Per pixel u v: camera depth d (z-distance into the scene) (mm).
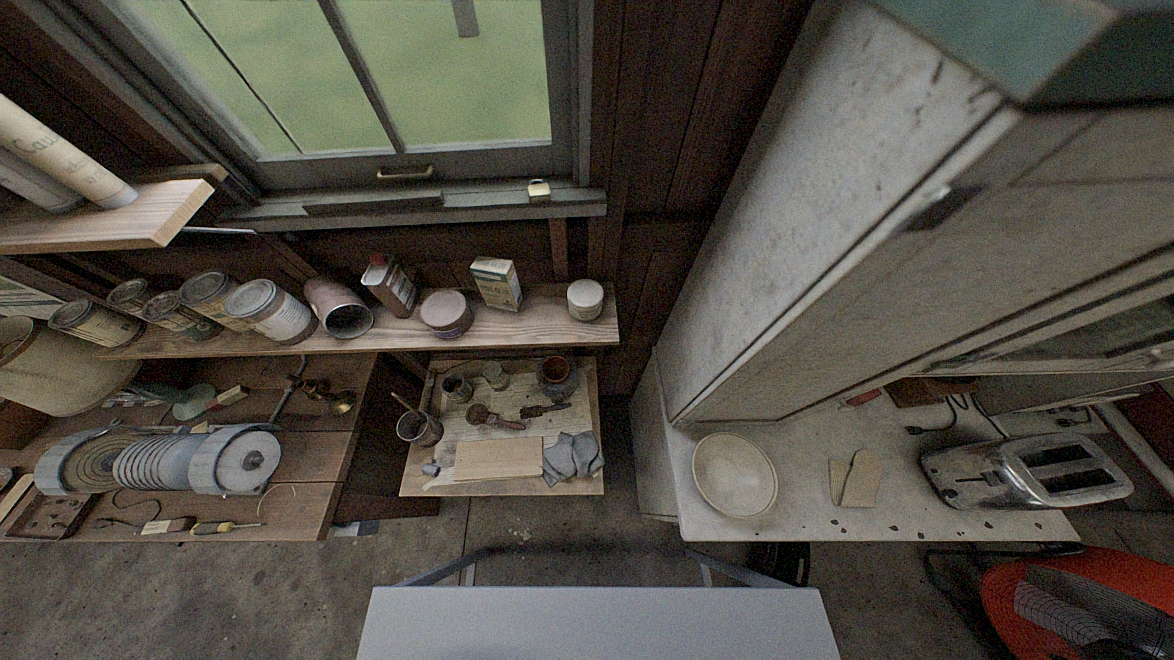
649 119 543
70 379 741
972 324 431
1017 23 184
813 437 930
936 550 1368
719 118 542
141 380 999
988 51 198
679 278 923
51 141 396
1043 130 202
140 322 782
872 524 816
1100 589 1019
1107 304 378
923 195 252
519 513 1625
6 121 366
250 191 586
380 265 666
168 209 453
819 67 349
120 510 901
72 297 793
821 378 611
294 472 927
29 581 1593
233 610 1489
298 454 952
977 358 512
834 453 905
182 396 998
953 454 797
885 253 300
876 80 284
